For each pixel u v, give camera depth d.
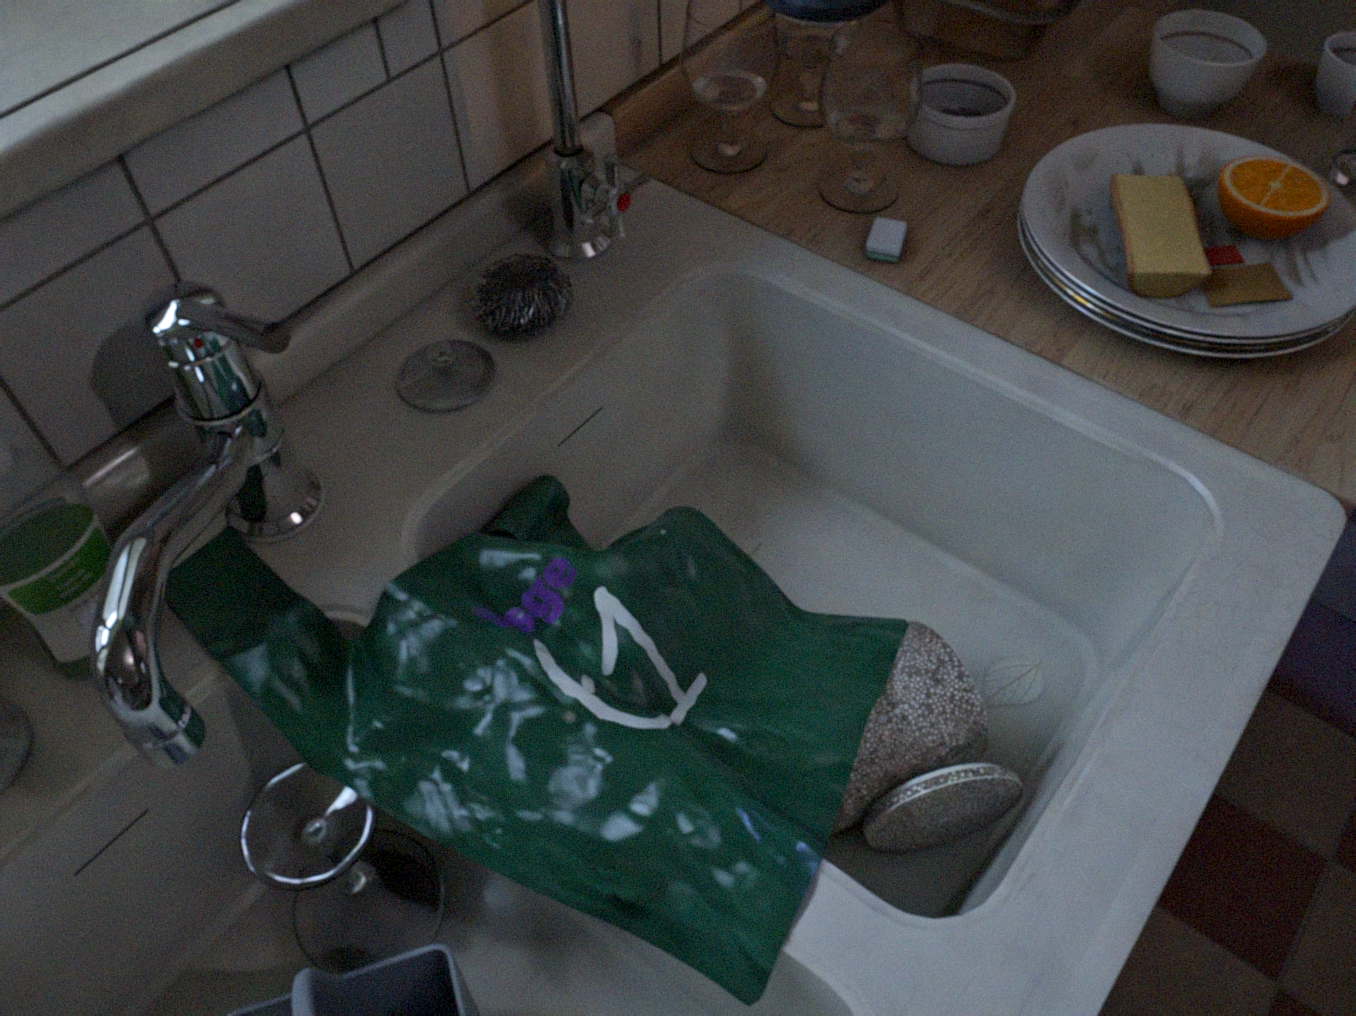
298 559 0.645
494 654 0.596
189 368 0.549
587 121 0.852
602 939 0.676
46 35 0.559
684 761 0.560
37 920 0.564
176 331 0.534
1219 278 0.743
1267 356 0.738
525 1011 0.651
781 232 0.832
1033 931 0.502
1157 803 0.540
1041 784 0.685
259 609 0.618
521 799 0.554
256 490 0.626
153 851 0.611
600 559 0.660
